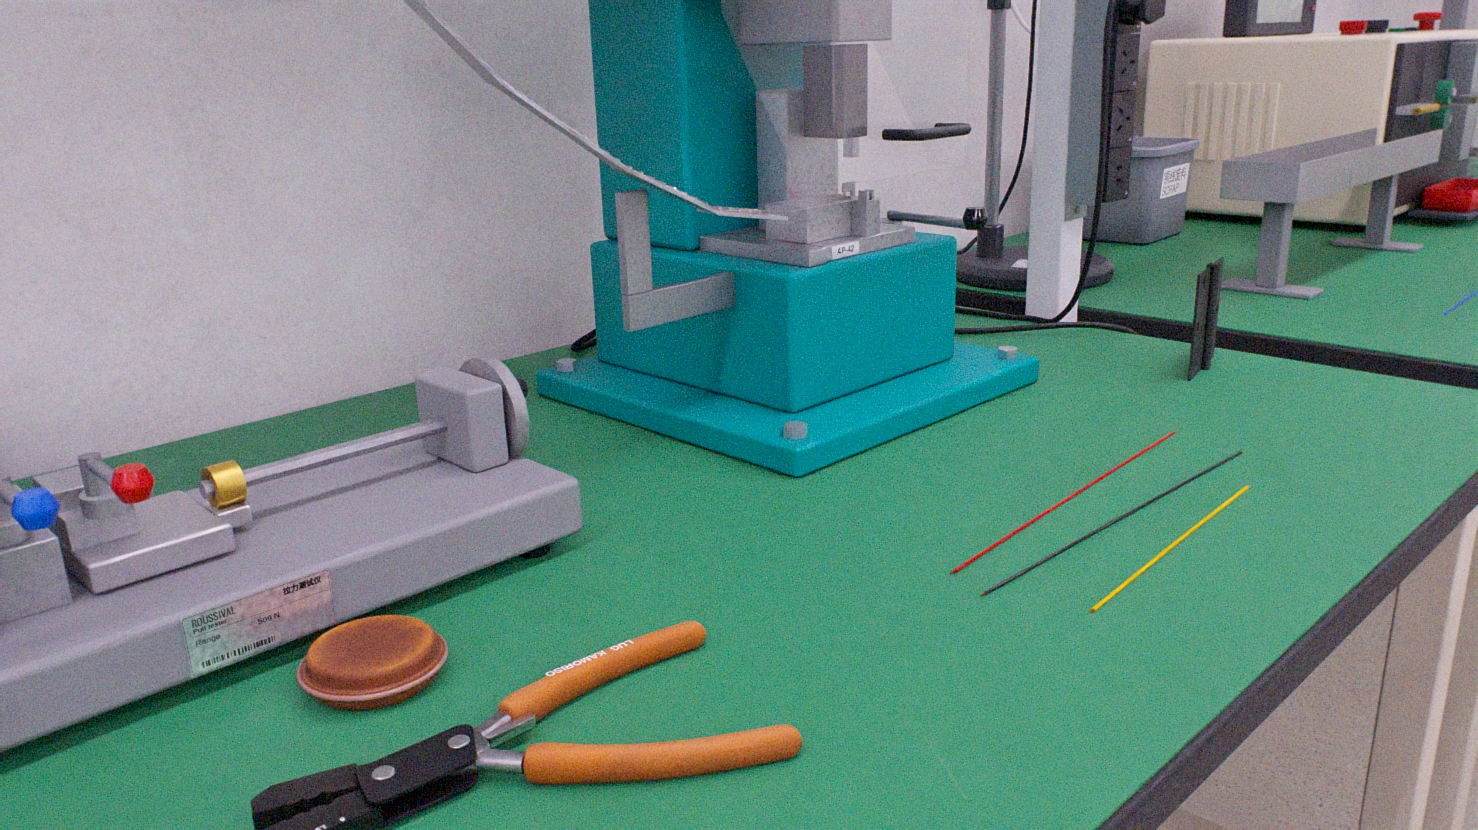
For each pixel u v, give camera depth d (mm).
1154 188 1524
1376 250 1471
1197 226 1687
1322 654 575
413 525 603
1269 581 610
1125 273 1383
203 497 593
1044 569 632
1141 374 980
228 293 920
